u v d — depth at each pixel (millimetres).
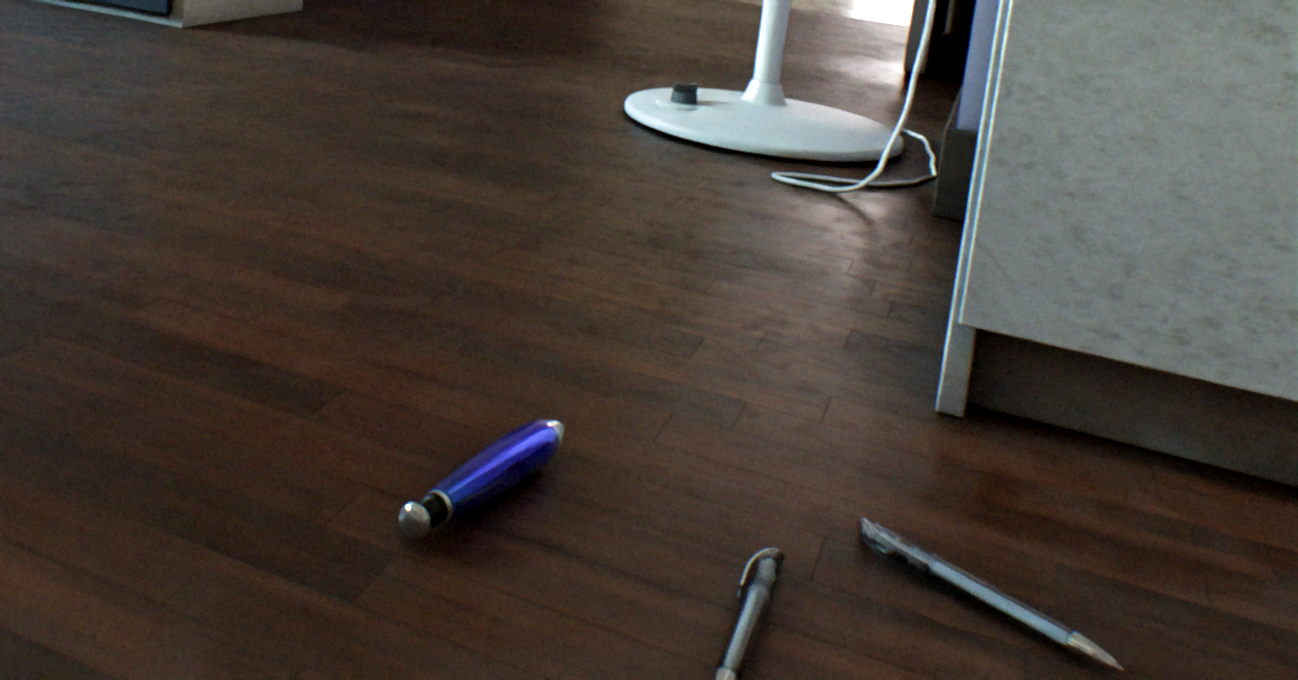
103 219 1109
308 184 1283
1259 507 786
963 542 707
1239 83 775
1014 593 660
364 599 597
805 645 597
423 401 814
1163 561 708
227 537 637
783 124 1683
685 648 585
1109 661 596
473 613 595
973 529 722
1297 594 688
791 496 739
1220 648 629
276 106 1624
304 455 728
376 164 1389
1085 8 808
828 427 838
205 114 1540
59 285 947
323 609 586
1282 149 768
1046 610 647
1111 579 684
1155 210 799
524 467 708
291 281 1005
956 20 3261
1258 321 780
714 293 1080
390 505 684
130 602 577
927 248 1282
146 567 605
